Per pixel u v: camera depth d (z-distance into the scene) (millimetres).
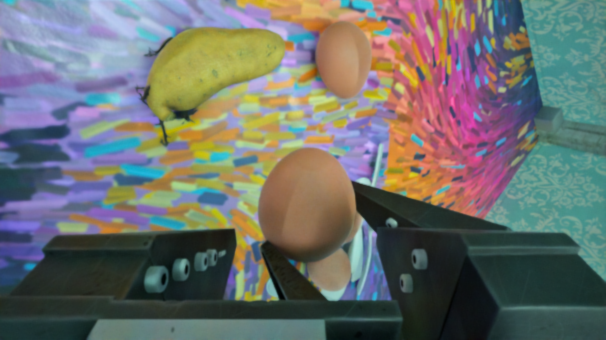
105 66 264
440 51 467
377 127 448
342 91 343
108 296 62
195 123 316
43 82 246
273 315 57
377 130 450
